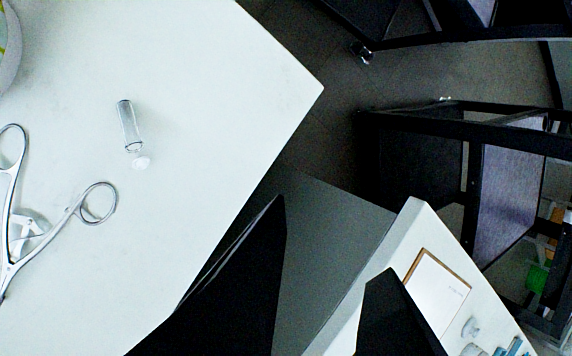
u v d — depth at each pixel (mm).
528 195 1071
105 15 170
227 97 223
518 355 953
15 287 178
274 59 231
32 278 183
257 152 244
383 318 76
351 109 1364
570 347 2778
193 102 213
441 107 1364
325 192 517
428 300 414
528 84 2176
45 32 154
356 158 1442
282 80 239
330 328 360
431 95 1588
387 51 1382
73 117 177
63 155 180
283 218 64
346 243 420
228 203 243
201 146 223
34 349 191
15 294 178
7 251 159
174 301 241
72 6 158
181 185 223
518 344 836
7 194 157
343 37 1258
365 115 1278
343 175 1430
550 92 2489
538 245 2572
